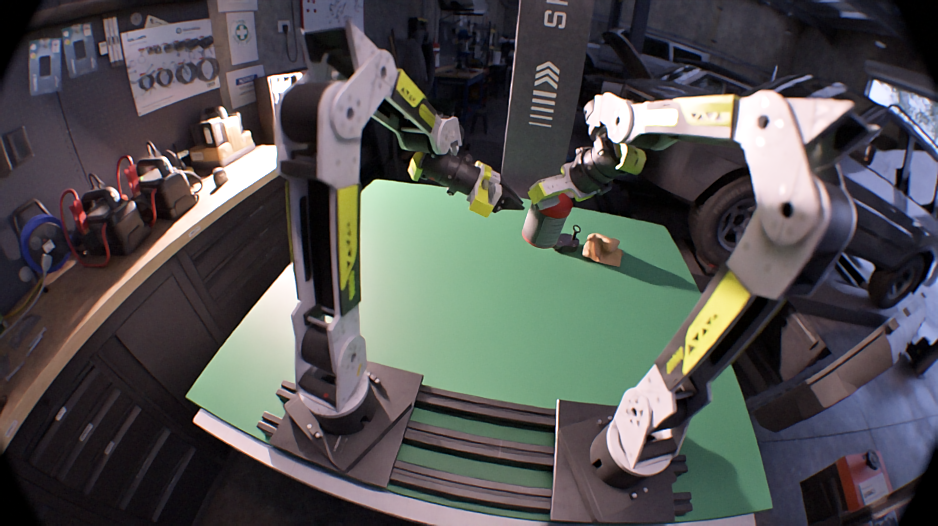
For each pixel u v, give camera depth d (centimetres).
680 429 29.4
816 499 48.7
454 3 372.4
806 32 668.5
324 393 33.5
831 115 9.6
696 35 912.0
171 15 74.7
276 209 119.5
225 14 103.7
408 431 41.3
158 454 63.7
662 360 26.9
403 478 35.7
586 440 38.9
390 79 27.6
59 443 30.7
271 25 136.7
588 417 43.2
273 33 140.9
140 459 56.2
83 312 45.0
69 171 55.8
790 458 100.2
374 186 107.5
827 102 9.6
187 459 76.4
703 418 45.0
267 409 43.3
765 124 18.0
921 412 83.5
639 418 29.2
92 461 39.4
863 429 97.3
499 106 676.7
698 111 20.6
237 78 129.0
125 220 61.4
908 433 77.6
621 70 694.3
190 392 42.3
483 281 71.9
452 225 89.6
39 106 36.7
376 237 83.0
